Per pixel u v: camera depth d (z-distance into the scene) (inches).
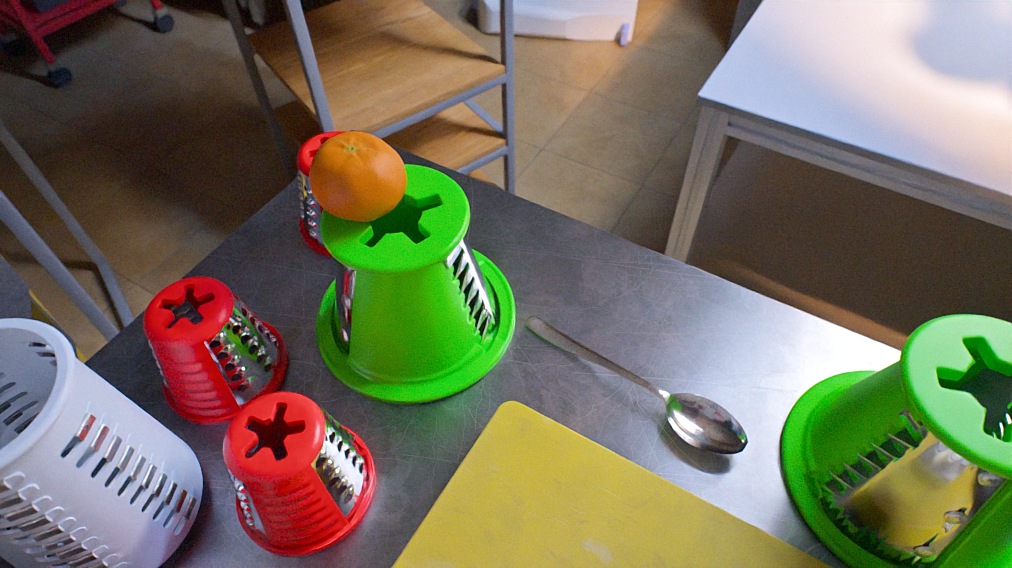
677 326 21.73
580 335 21.57
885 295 54.76
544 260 23.61
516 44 95.69
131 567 16.22
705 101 41.75
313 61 48.20
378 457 19.06
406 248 17.50
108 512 14.88
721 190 62.88
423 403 20.13
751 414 19.70
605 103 86.62
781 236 59.07
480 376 20.46
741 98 41.36
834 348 21.09
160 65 94.00
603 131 83.05
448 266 18.57
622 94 87.77
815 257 57.47
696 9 100.79
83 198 77.16
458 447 19.21
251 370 19.51
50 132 84.95
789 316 21.89
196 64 93.99
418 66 60.28
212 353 18.29
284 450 19.25
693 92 87.76
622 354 21.09
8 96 90.01
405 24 64.81
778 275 56.29
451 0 103.79
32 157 81.93
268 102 69.22
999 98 40.88
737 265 57.07
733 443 18.79
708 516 17.06
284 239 24.48
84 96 89.69
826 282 55.73
